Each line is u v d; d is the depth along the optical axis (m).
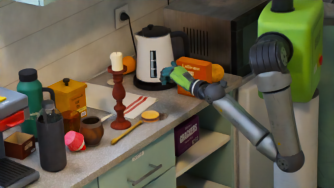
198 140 4.075
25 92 3.517
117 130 3.631
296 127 3.283
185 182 4.259
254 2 4.120
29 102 3.531
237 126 3.386
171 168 3.760
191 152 3.985
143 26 4.283
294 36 3.254
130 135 3.585
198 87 3.444
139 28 4.264
